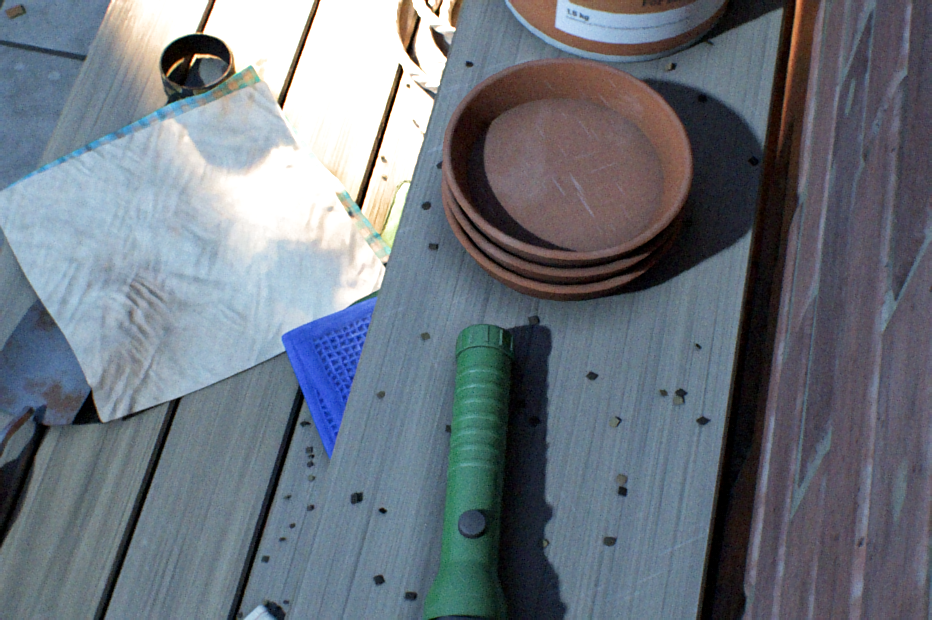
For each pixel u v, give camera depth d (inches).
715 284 30.49
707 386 29.30
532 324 29.88
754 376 33.35
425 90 53.70
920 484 15.70
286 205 49.61
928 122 19.11
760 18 34.11
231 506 45.53
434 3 55.36
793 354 27.82
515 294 30.25
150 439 46.59
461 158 29.88
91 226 50.39
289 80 54.06
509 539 27.60
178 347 47.95
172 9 55.40
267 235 49.26
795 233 31.57
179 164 51.71
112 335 47.17
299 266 48.71
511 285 29.83
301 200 49.69
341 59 54.38
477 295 30.21
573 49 33.26
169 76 53.80
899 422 17.28
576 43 33.04
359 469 28.23
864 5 27.89
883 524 17.03
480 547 26.28
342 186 50.14
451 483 27.14
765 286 34.74
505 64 33.24
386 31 55.10
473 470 27.05
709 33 33.84
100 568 44.43
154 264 49.64
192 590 44.17
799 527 23.27
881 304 20.14
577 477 28.26
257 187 51.15
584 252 28.33
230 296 49.13
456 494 26.90
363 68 54.20
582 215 29.59
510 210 29.61
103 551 44.70
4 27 99.10
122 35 54.72
